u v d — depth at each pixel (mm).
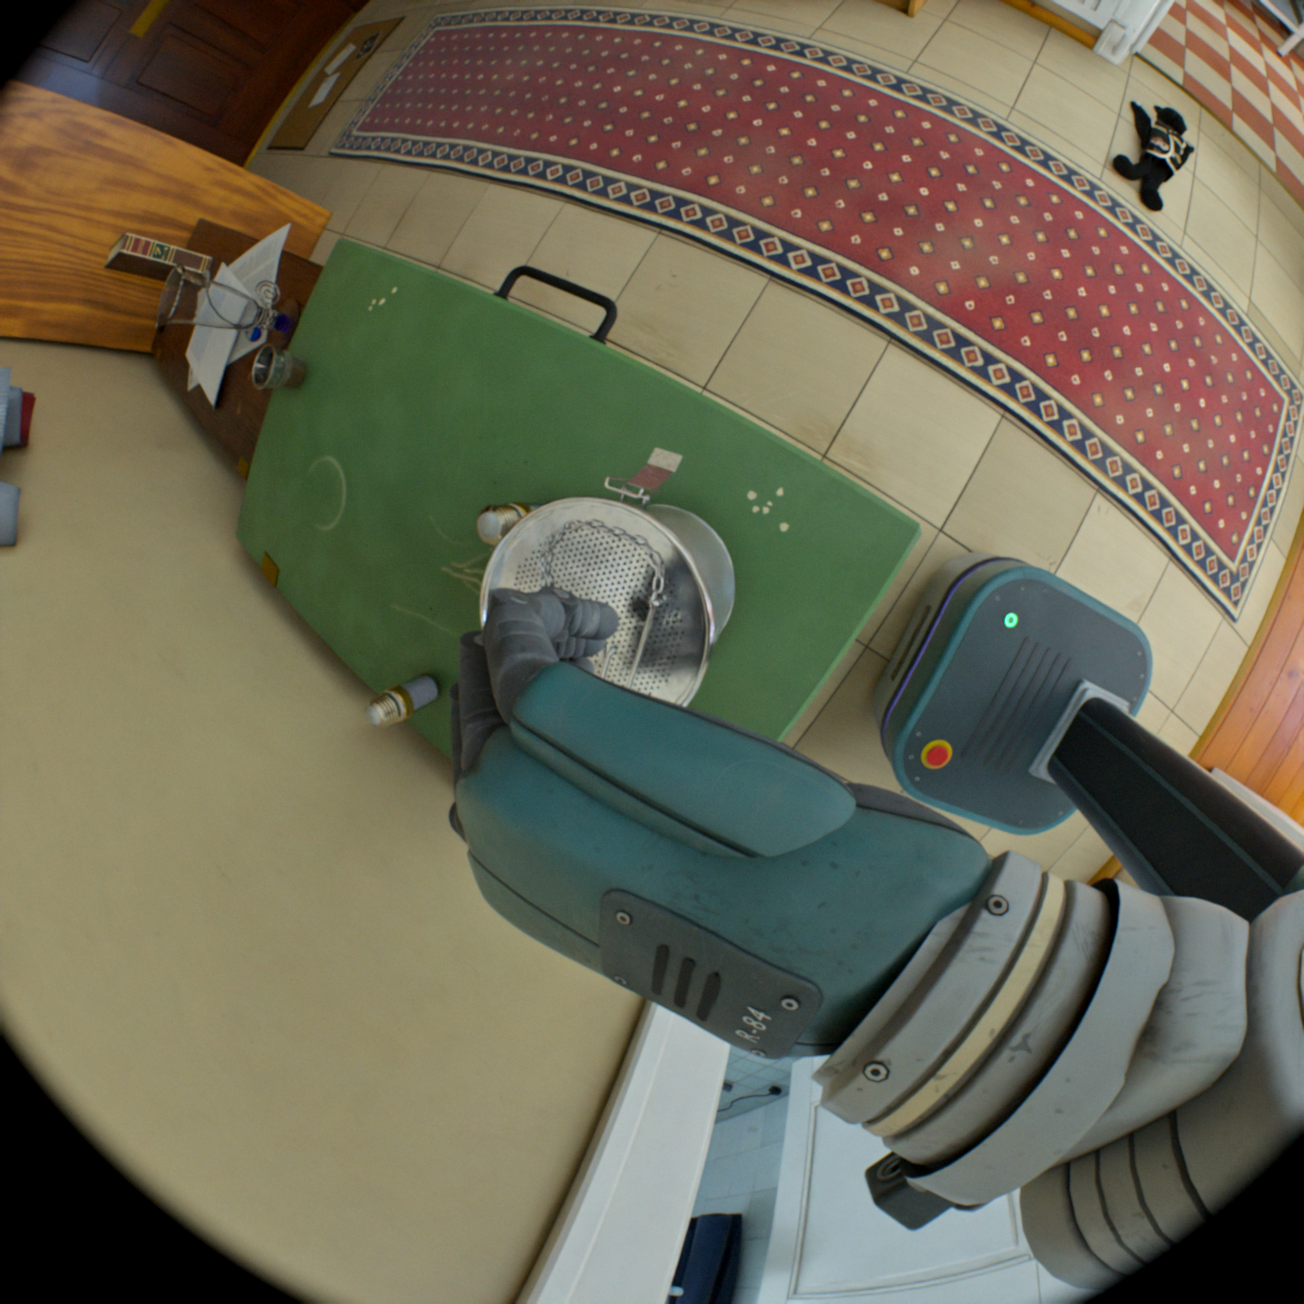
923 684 643
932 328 780
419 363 385
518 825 78
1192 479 686
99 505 354
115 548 341
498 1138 158
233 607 441
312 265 525
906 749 648
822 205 791
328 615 442
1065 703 590
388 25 923
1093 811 441
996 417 785
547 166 883
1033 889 54
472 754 91
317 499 429
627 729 79
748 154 803
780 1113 1016
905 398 818
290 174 1075
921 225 757
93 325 514
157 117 579
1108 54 518
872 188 765
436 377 383
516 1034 247
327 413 416
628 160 852
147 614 328
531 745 82
